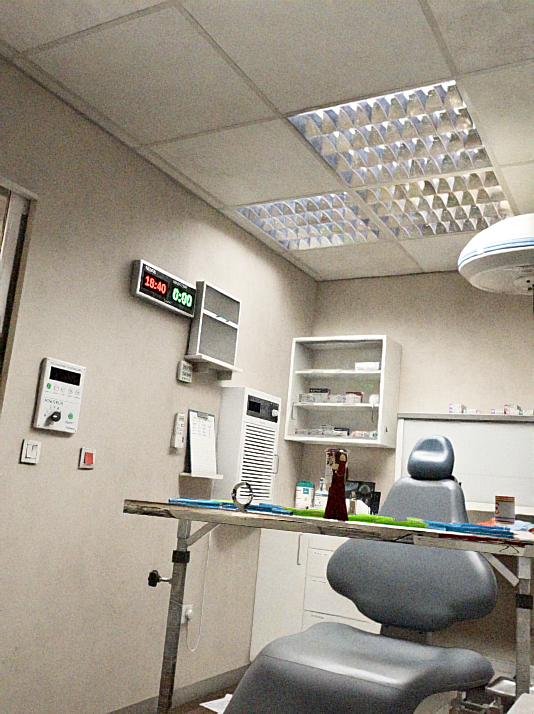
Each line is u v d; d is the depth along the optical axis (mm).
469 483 3714
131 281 2953
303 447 4384
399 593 2336
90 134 2762
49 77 2476
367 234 3782
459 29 2034
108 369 2826
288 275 4249
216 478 3367
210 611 3436
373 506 3934
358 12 2002
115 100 2593
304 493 4174
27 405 2457
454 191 3090
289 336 4245
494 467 3668
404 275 4294
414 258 3993
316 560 3674
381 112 2562
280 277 4157
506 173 2880
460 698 2170
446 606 2234
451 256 3906
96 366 2765
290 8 2012
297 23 2074
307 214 3606
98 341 2778
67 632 2601
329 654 1944
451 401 3975
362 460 4167
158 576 1936
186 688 3246
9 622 2370
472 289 4057
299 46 2180
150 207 3085
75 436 2657
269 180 3151
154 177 3114
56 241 2592
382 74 2285
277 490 4071
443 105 2447
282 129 2694
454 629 3698
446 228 3540
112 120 2743
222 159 2989
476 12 1958
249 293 3832
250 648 3754
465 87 2315
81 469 2682
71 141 2670
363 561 2457
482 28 2021
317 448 4333
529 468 3580
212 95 2500
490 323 3960
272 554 3810
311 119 2626
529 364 3803
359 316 4388
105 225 2827
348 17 2027
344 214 3519
